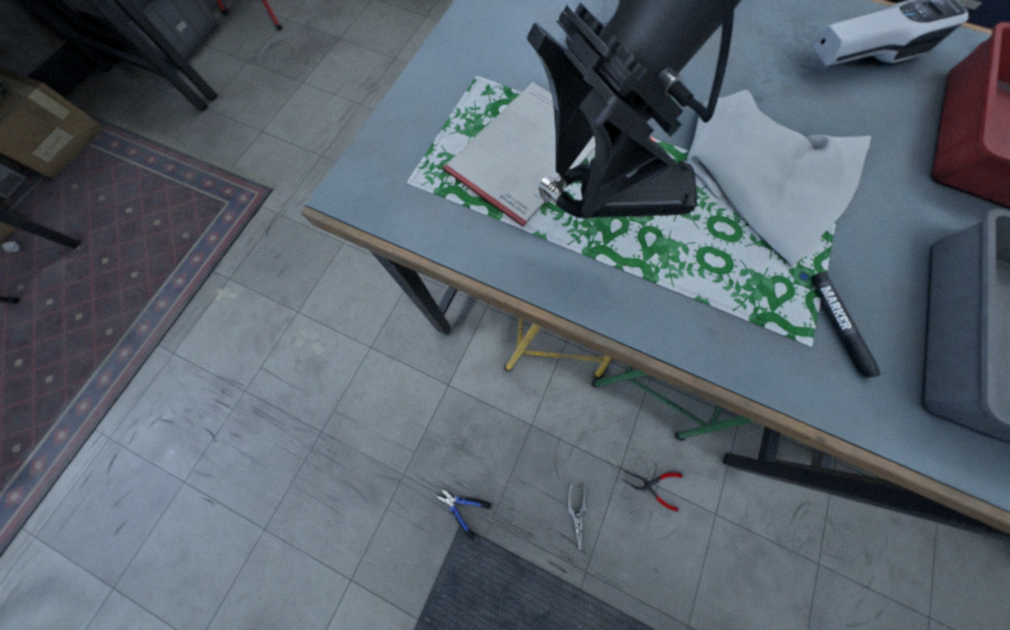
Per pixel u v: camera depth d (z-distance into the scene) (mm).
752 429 1072
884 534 987
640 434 1068
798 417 356
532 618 926
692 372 370
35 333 1160
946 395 339
